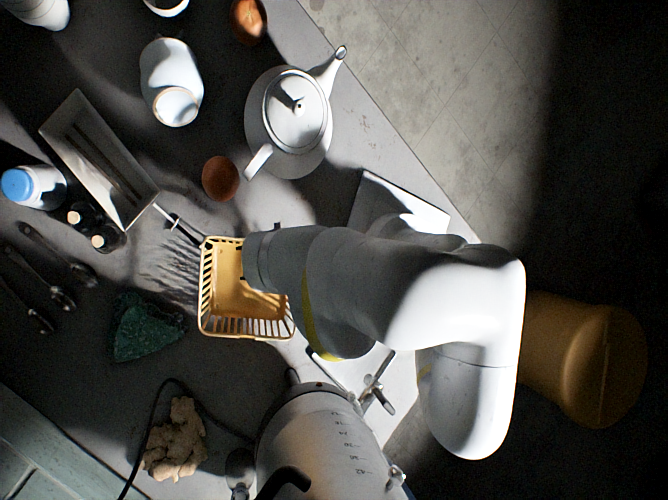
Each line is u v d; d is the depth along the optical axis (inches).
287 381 31.97
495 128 65.21
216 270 30.77
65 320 29.22
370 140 32.01
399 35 60.15
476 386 15.02
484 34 62.78
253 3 27.13
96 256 29.08
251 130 27.36
